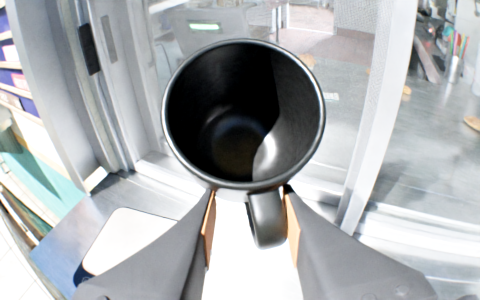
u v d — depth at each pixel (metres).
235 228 0.446
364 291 0.063
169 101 0.138
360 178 0.316
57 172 0.860
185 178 0.514
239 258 0.399
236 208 0.471
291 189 0.141
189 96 0.168
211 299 0.344
